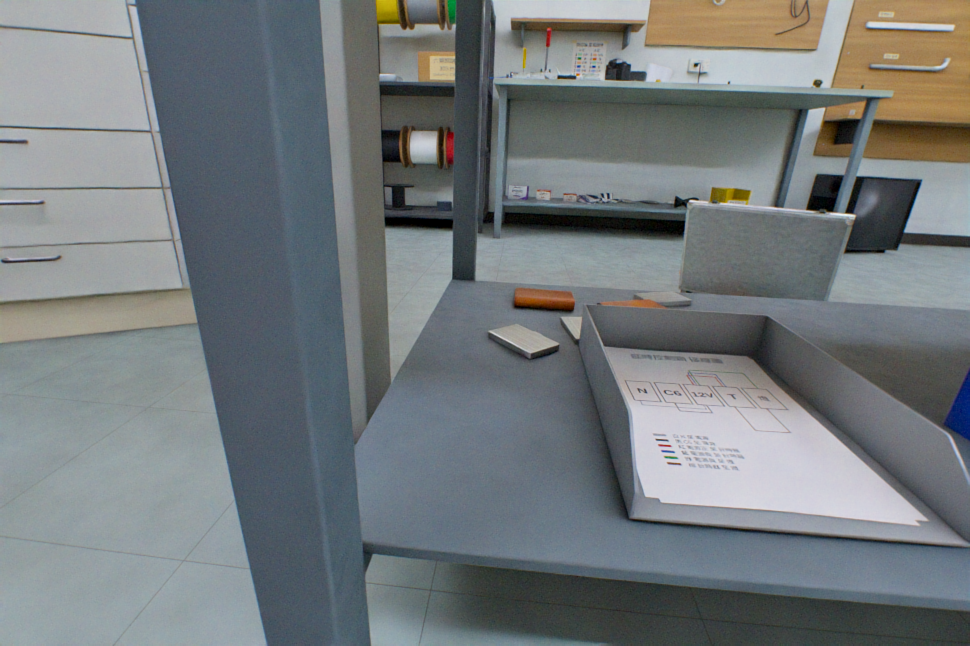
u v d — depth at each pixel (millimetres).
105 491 617
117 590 479
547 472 392
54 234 1011
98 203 1026
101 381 904
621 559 309
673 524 340
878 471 395
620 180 3061
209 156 169
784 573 301
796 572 302
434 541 318
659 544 322
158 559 519
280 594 255
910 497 364
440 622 462
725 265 1333
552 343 639
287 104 169
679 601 492
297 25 172
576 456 415
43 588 477
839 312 857
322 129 200
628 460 352
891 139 2796
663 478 378
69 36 911
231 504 605
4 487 615
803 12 2608
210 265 186
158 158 1044
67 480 634
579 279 1801
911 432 374
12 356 993
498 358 610
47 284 1037
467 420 465
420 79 2543
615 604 487
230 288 188
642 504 350
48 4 883
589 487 376
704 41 2710
